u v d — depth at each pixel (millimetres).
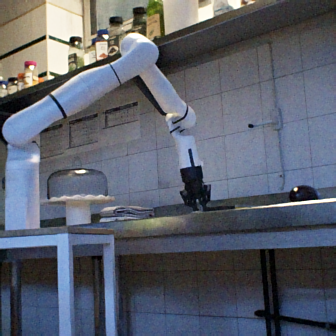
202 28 2001
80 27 3424
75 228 1245
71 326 1166
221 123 2317
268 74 2186
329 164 1987
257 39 2176
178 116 1716
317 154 2020
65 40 3302
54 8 3265
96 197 2027
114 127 2745
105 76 1459
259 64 2218
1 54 3495
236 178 2245
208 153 2349
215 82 2357
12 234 1212
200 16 2708
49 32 3205
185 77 2470
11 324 2049
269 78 2182
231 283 2219
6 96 2814
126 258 2618
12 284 2069
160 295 2460
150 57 1493
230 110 2293
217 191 2302
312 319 1980
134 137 2644
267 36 2147
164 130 2526
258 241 1394
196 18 2126
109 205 2725
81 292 2808
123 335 2497
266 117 2176
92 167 2832
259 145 2186
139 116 2636
